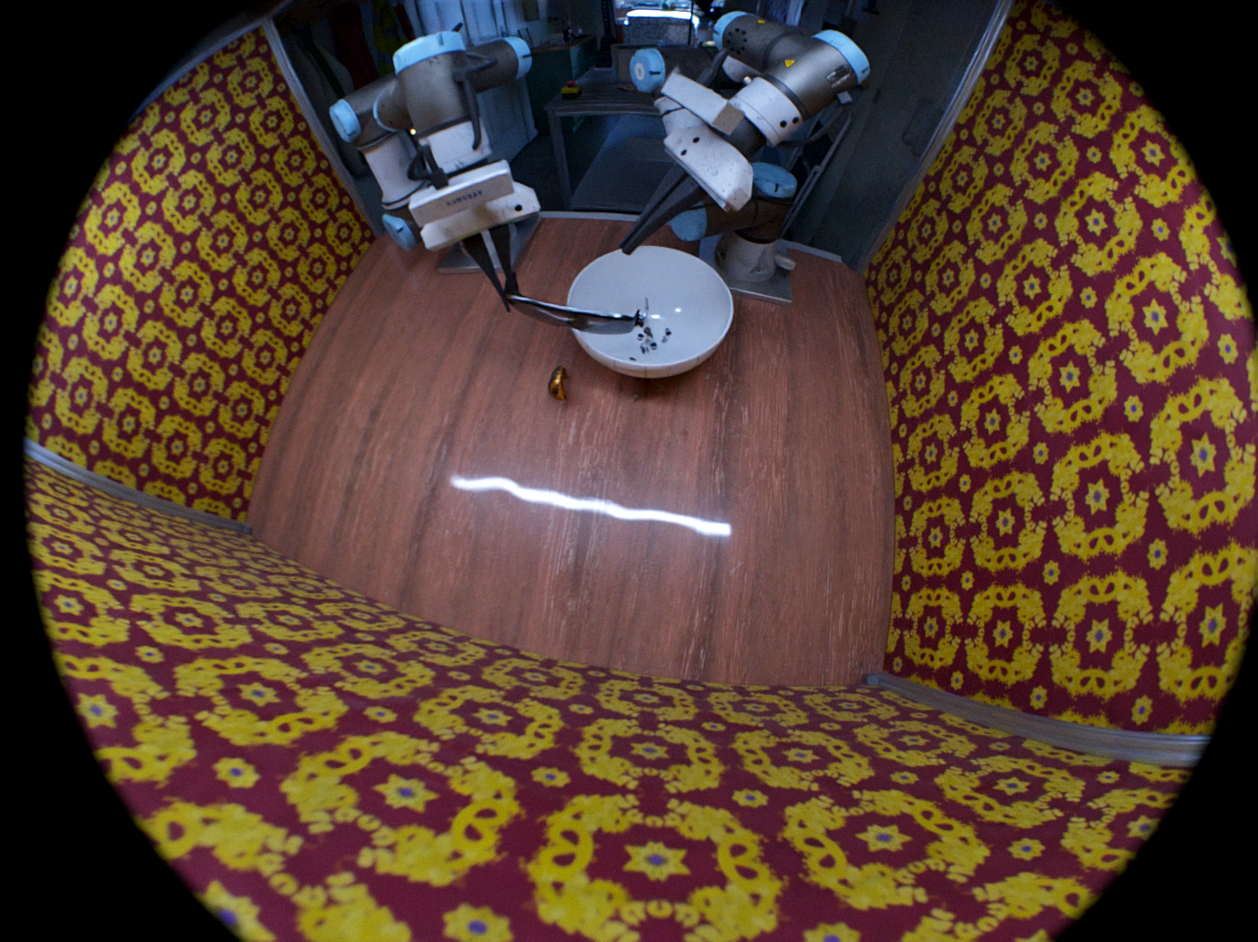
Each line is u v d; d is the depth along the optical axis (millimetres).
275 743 83
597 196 1468
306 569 446
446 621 451
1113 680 88
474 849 86
